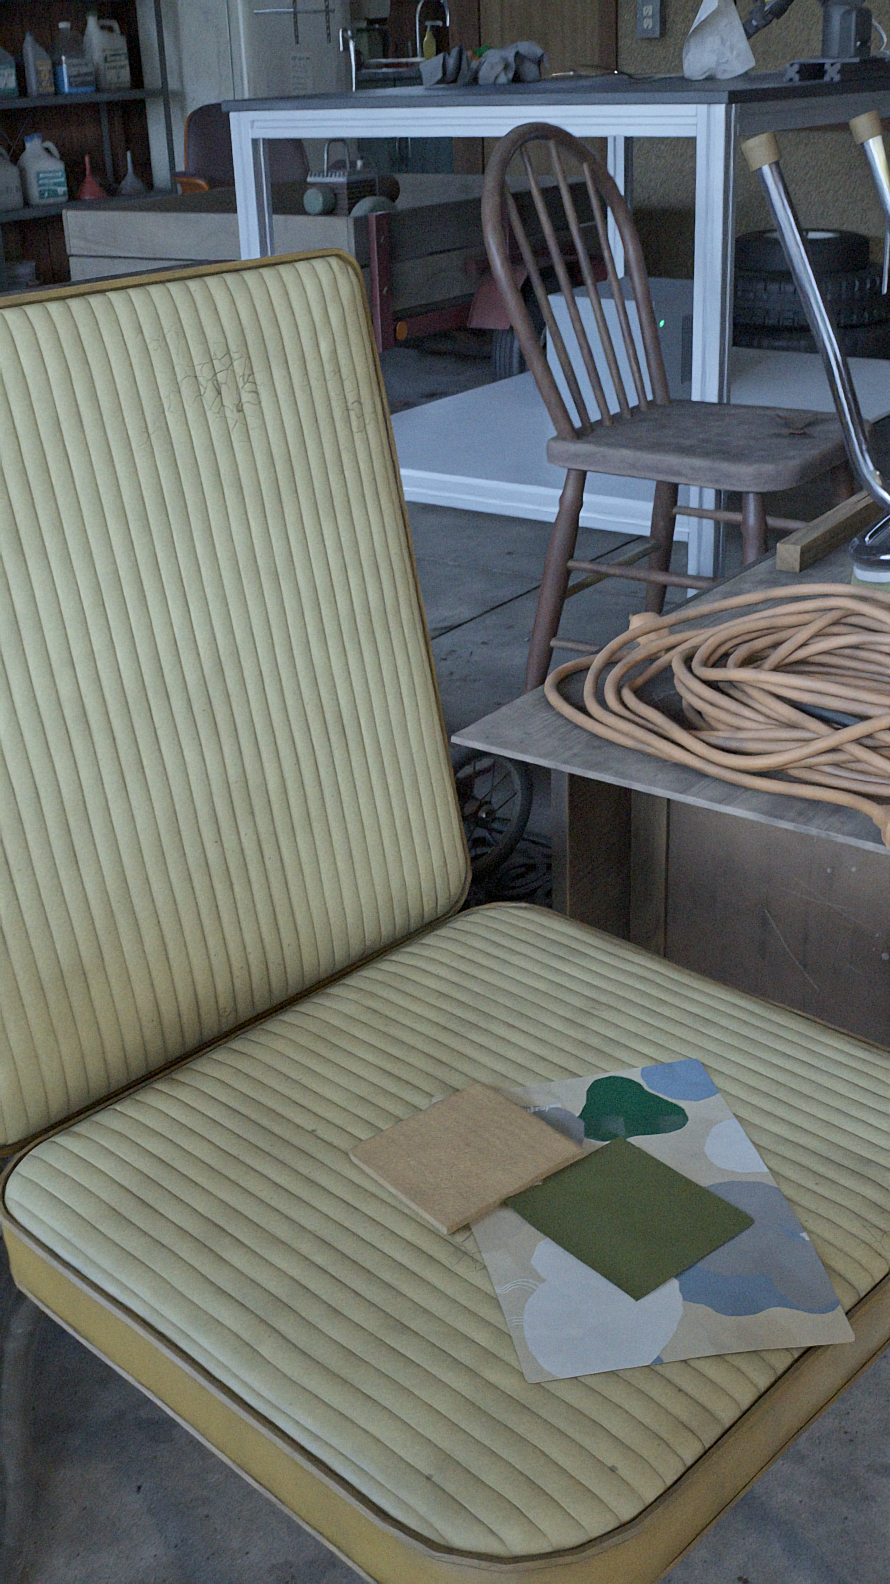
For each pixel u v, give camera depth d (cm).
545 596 237.8
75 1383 129.8
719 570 278.7
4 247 629.2
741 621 142.8
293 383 92.8
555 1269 73.4
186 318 87.7
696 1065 87.5
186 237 403.3
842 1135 81.6
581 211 447.2
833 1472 118.7
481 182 492.0
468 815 197.4
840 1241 74.7
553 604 238.0
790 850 154.1
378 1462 64.2
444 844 105.3
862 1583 109.8
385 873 101.6
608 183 244.8
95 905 86.7
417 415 350.7
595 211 242.8
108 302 84.7
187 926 91.2
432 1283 72.9
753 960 161.5
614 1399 66.3
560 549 234.5
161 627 88.0
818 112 274.0
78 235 425.3
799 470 214.7
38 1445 123.9
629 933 168.9
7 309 81.2
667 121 252.0
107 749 86.3
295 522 93.8
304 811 96.3
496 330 418.1
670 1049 89.1
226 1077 88.5
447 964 98.4
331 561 96.0
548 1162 79.8
